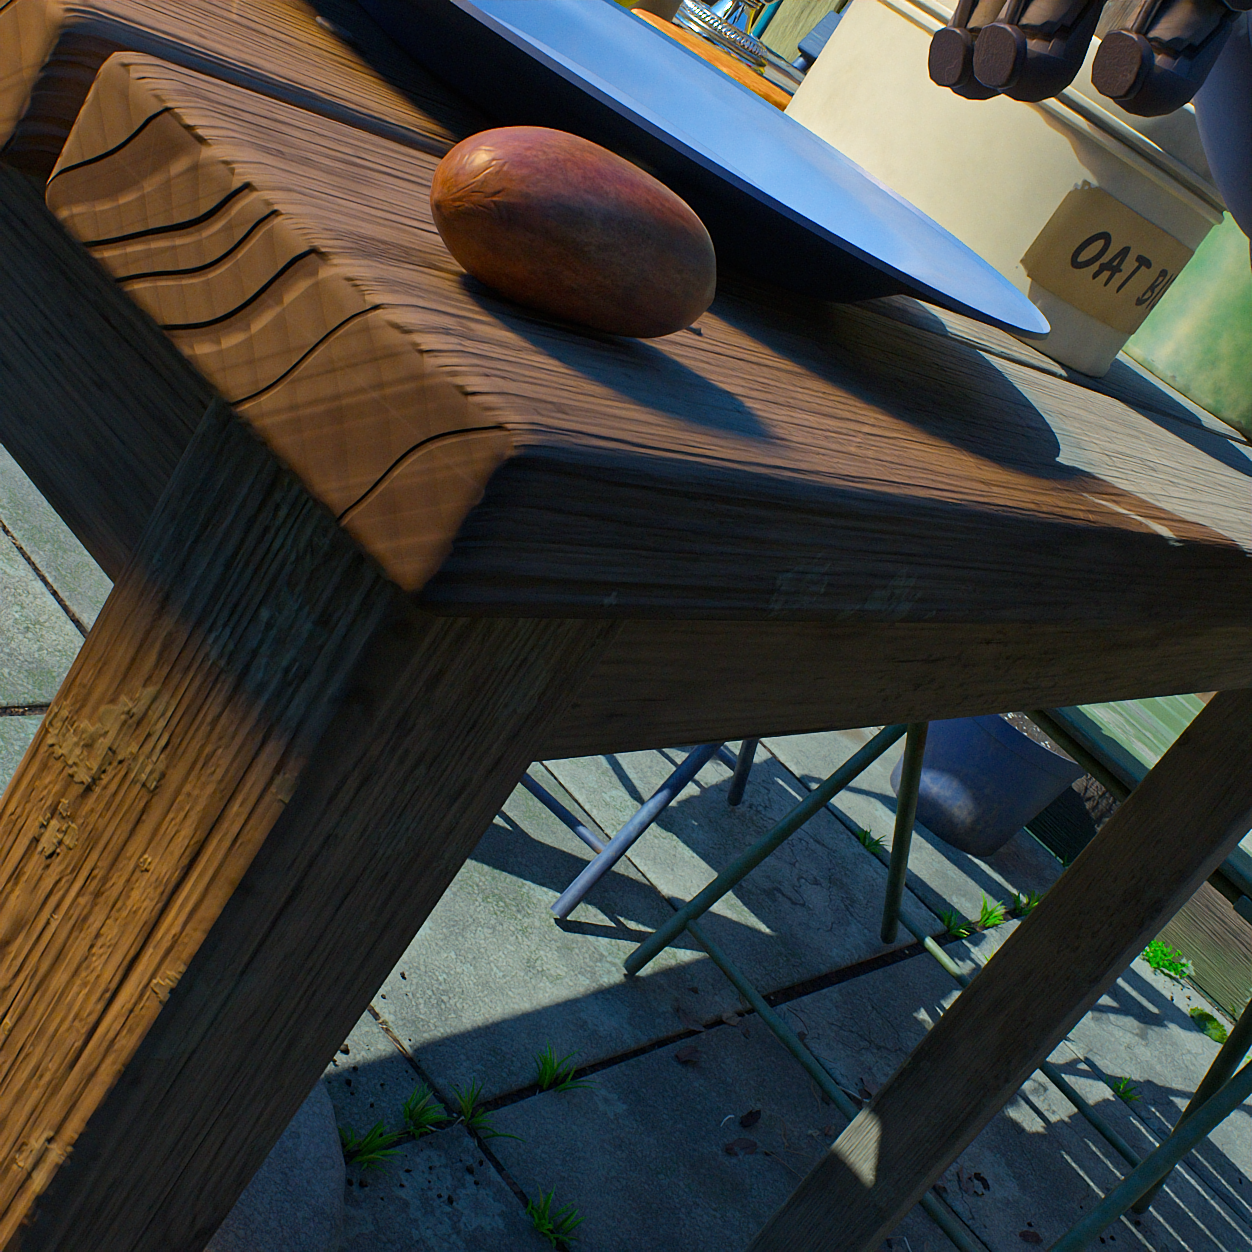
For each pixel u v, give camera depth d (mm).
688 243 193
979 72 230
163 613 257
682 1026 1468
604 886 1592
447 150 254
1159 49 214
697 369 217
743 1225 1287
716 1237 1258
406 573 165
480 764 268
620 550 181
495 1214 1148
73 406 297
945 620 269
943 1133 1003
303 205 179
